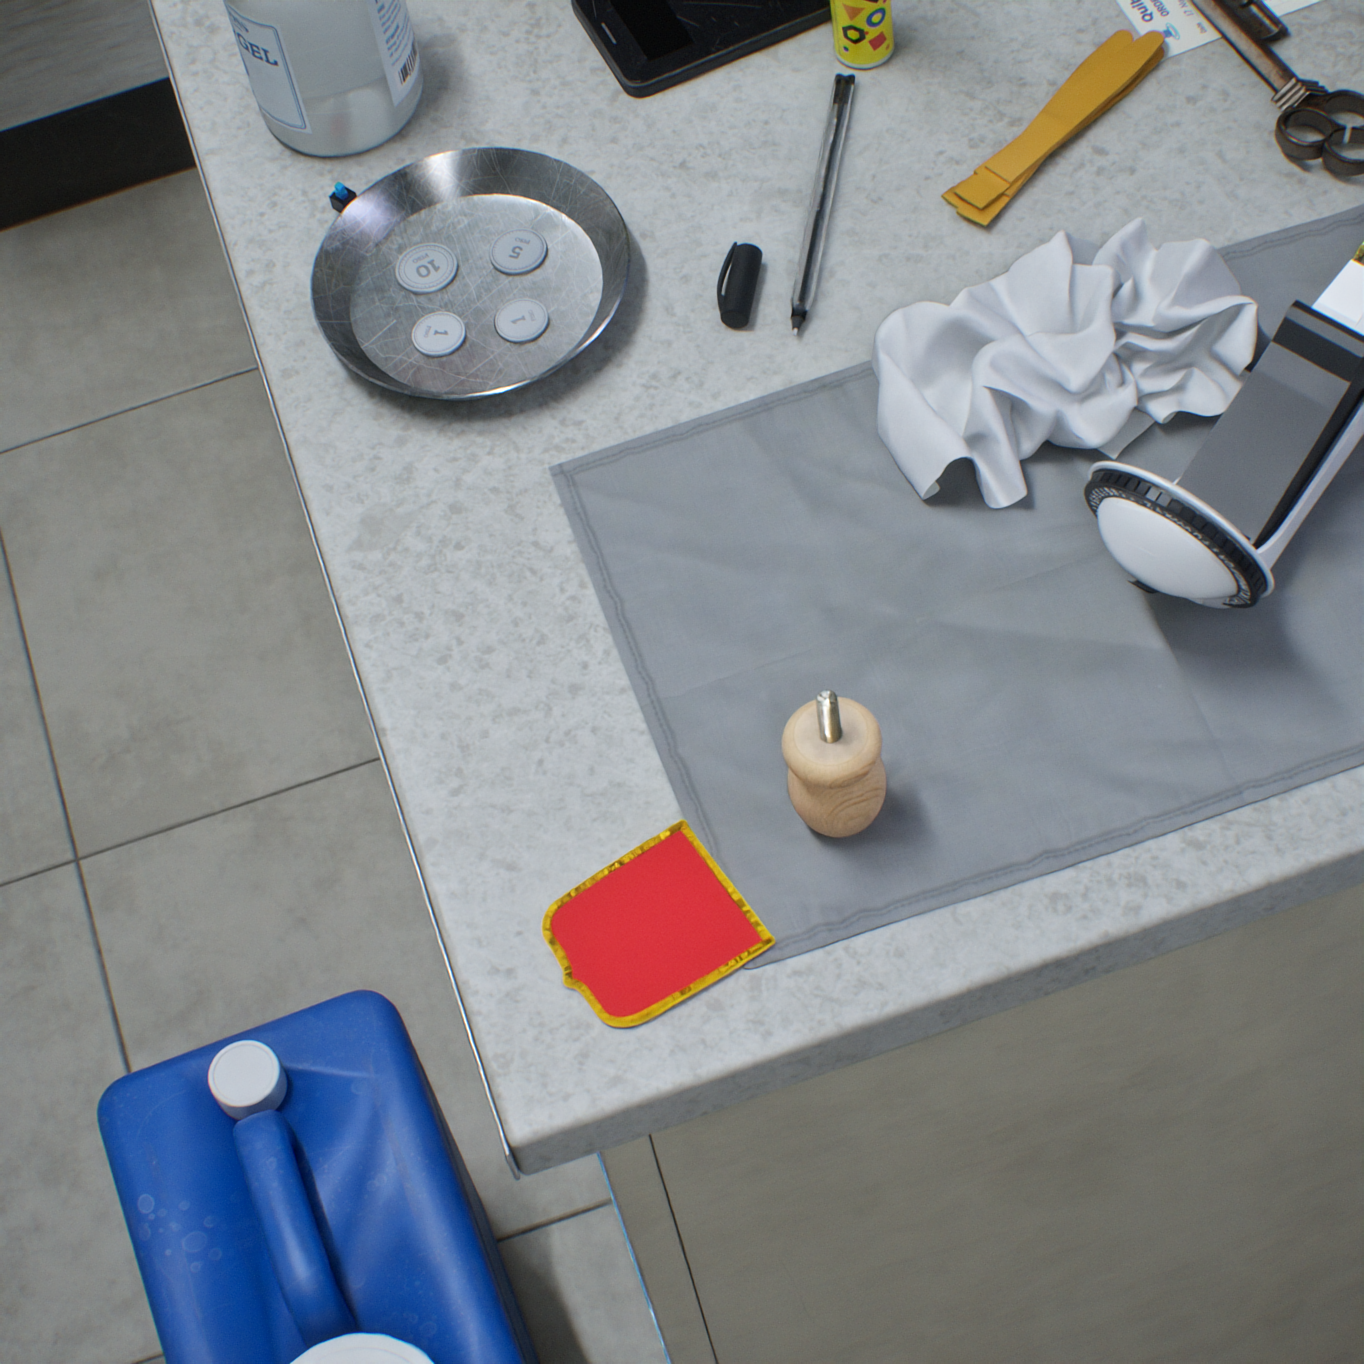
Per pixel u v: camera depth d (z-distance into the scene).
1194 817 1.094
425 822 1.128
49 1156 2.089
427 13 1.356
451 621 1.175
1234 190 1.251
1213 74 1.287
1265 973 1.180
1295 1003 1.214
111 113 2.499
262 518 2.367
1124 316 1.191
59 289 2.520
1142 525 1.070
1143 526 1.070
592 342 1.243
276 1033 1.750
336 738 2.250
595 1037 1.073
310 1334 1.621
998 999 1.084
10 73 2.427
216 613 2.323
